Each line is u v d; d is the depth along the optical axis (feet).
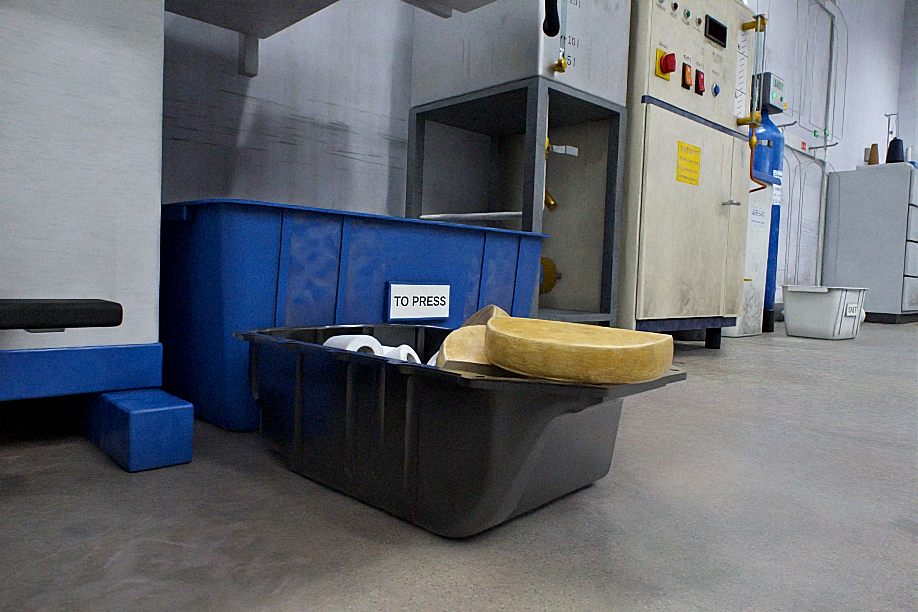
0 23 1.927
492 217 4.729
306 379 1.936
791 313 8.159
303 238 2.515
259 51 4.593
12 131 1.964
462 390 1.489
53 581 1.288
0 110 1.940
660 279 5.159
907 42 15.880
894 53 15.579
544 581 1.369
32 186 2.007
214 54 4.375
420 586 1.326
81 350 2.122
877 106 14.885
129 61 2.175
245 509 1.705
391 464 1.666
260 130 4.633
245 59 4.372
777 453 2.482
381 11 5.288
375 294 2.809
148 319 2.266
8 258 1.976
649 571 1.435
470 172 6.091
